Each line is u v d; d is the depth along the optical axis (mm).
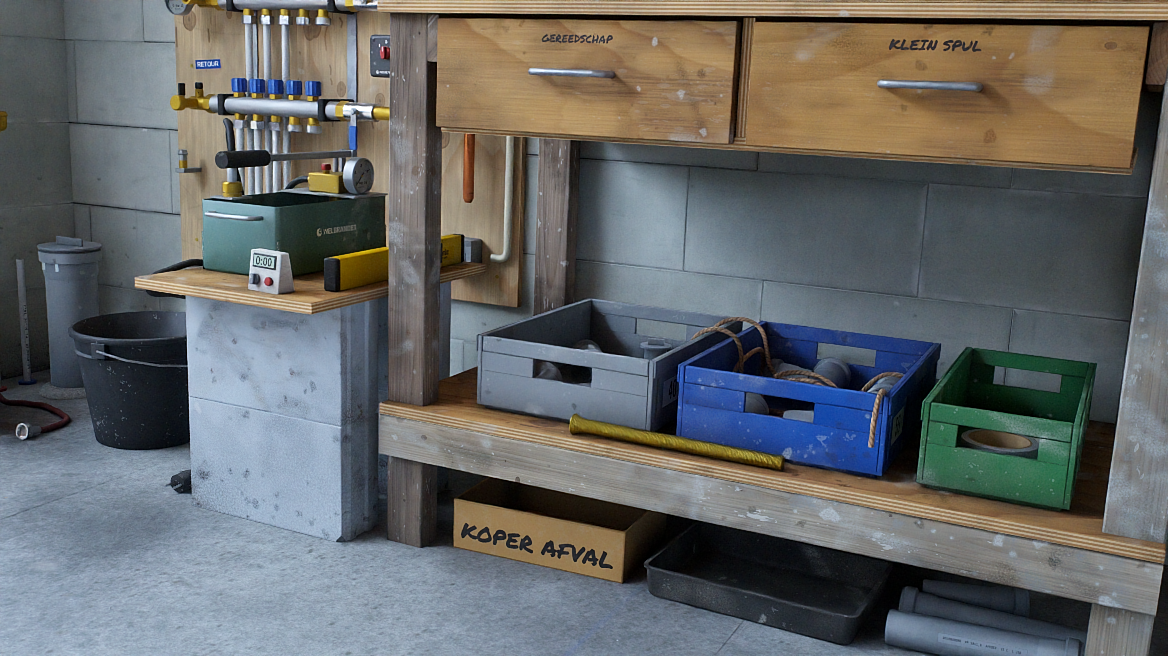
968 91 1364
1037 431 1439
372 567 1777
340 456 1833
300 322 1823
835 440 1558
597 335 2135
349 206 2009
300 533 1898
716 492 1586
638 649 1551
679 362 1746
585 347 2006
